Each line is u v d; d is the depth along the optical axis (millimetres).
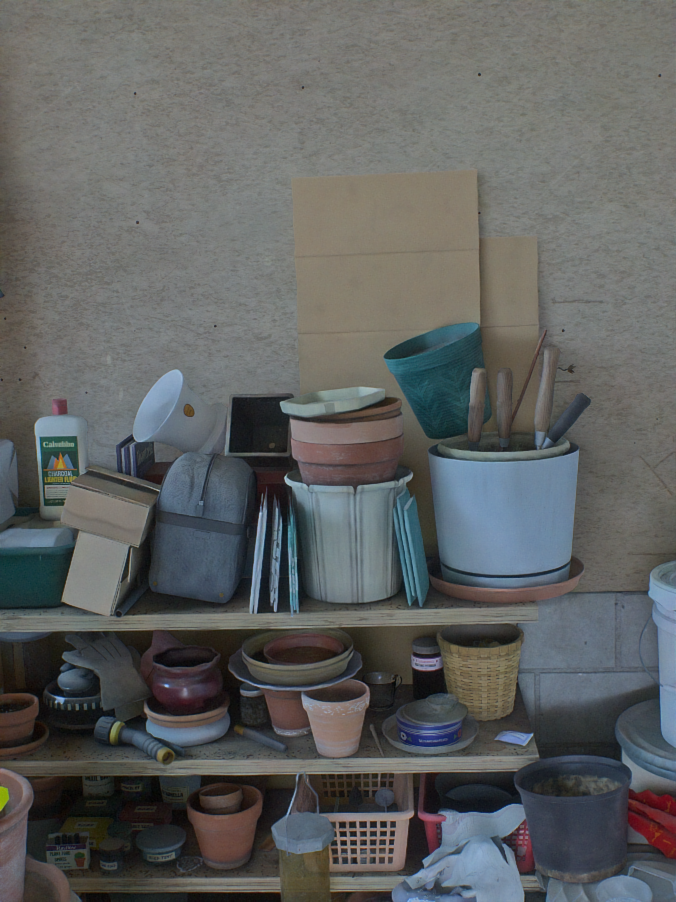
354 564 2536
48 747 2678
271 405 2718
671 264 2793
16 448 2949
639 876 2356
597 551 2923
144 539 2565
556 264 2806
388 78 2751
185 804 2956
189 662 2799
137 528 2504
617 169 2761
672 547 2912
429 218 2791
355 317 2836
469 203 2782
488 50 2729
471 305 2818
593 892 2316
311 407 2476
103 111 2795
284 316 2859
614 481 2890
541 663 2994
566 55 2722
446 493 2564
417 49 2736
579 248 2797
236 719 2806
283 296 2851
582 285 2812
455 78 2743
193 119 2788
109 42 2767
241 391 2896
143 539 2549
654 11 2697
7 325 2896
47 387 2918
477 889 2362
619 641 2977
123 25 2759
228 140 2793
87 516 2506
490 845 2421
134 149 2807
